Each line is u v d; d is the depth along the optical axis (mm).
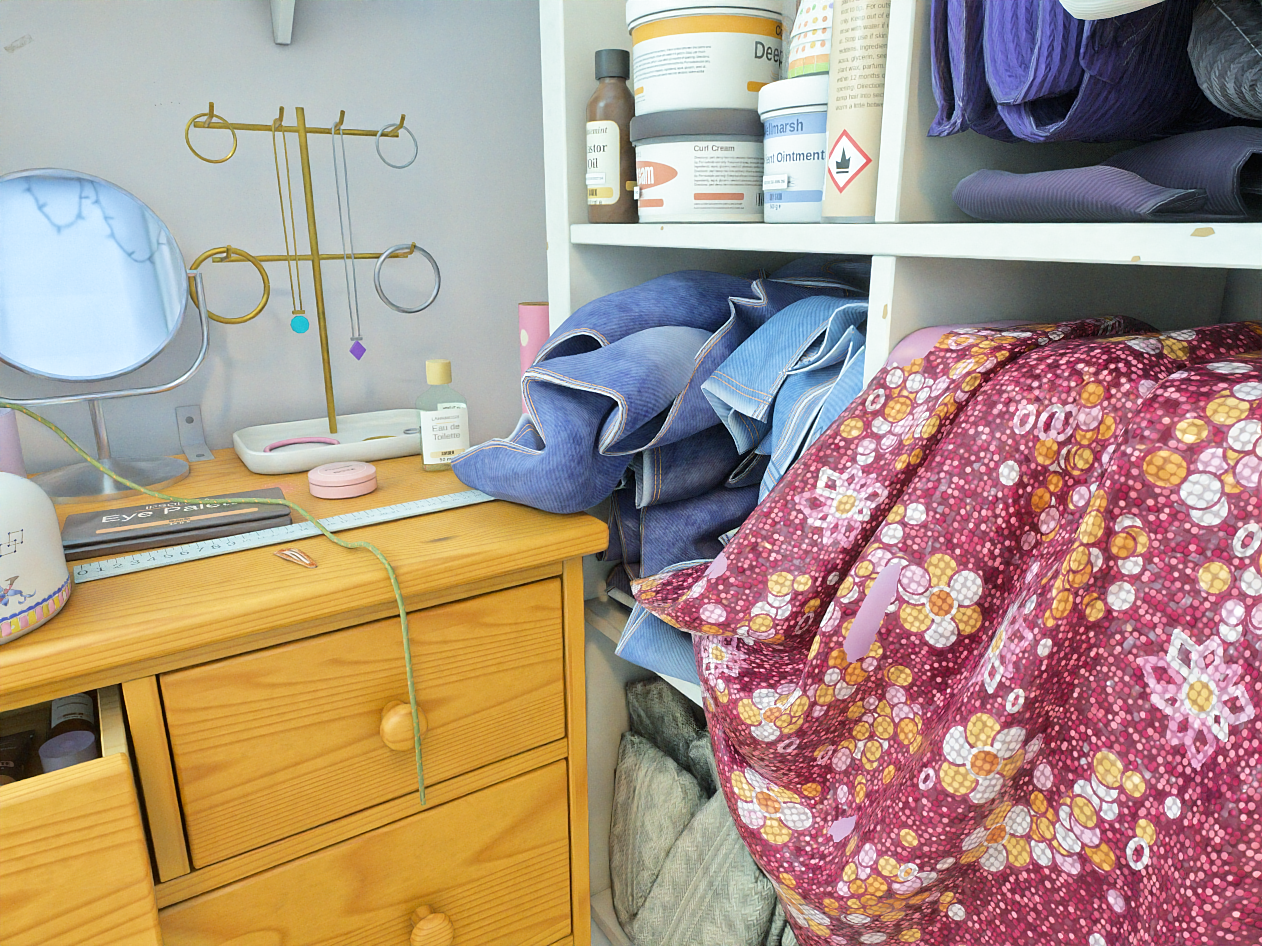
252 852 583
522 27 978
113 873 446
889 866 437
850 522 460
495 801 682
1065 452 403
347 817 617
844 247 477
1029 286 521
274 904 599
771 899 679
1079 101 359
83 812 431
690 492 710
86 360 726
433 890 670
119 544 598
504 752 676
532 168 1024
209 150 839
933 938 474
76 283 717
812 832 495
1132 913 377
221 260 811
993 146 473
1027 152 491
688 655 572
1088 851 396
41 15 746
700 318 708
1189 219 355
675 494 702
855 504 461
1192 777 354
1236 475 346
